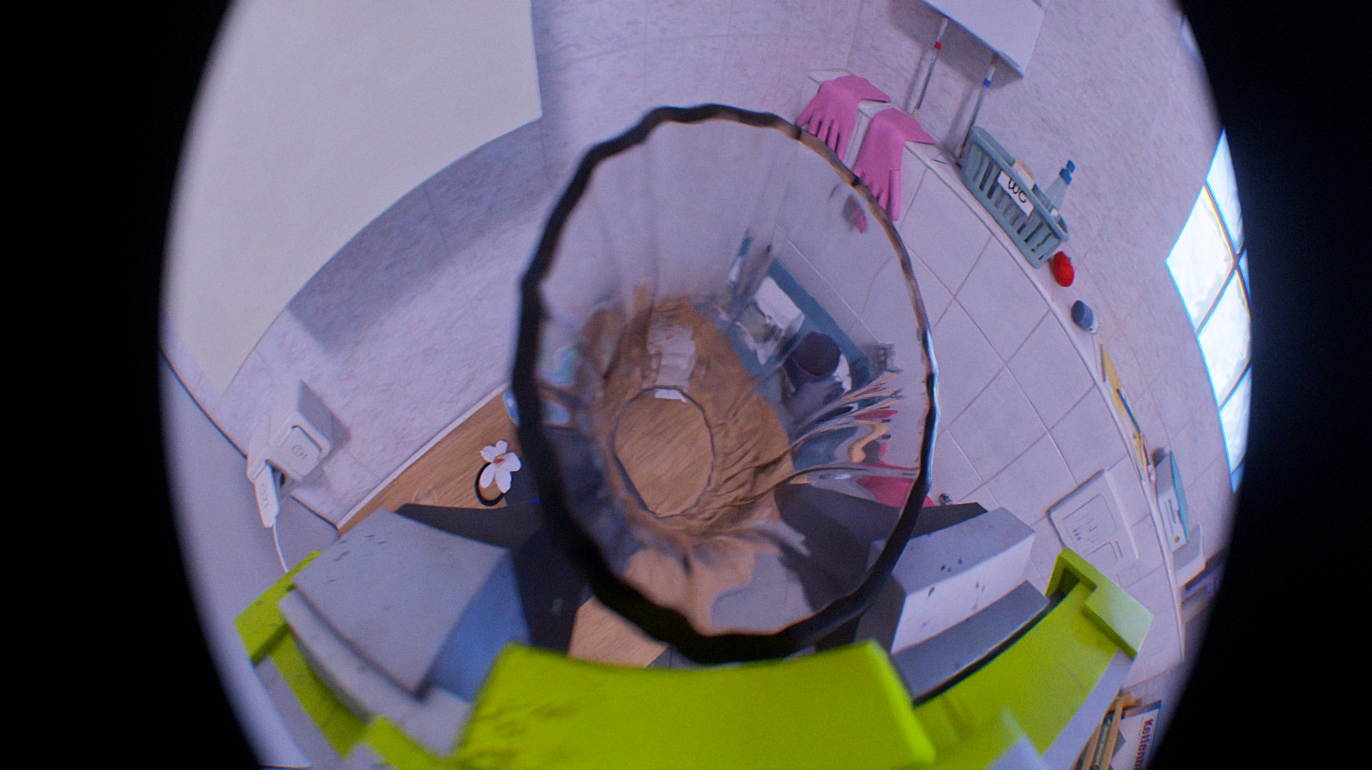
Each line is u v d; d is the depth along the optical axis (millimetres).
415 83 121
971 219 432
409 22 97
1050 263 413
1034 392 408
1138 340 246
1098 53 166
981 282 454
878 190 555
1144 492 183
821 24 517
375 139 117
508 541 51
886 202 552
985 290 451
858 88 554
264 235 66
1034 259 365
